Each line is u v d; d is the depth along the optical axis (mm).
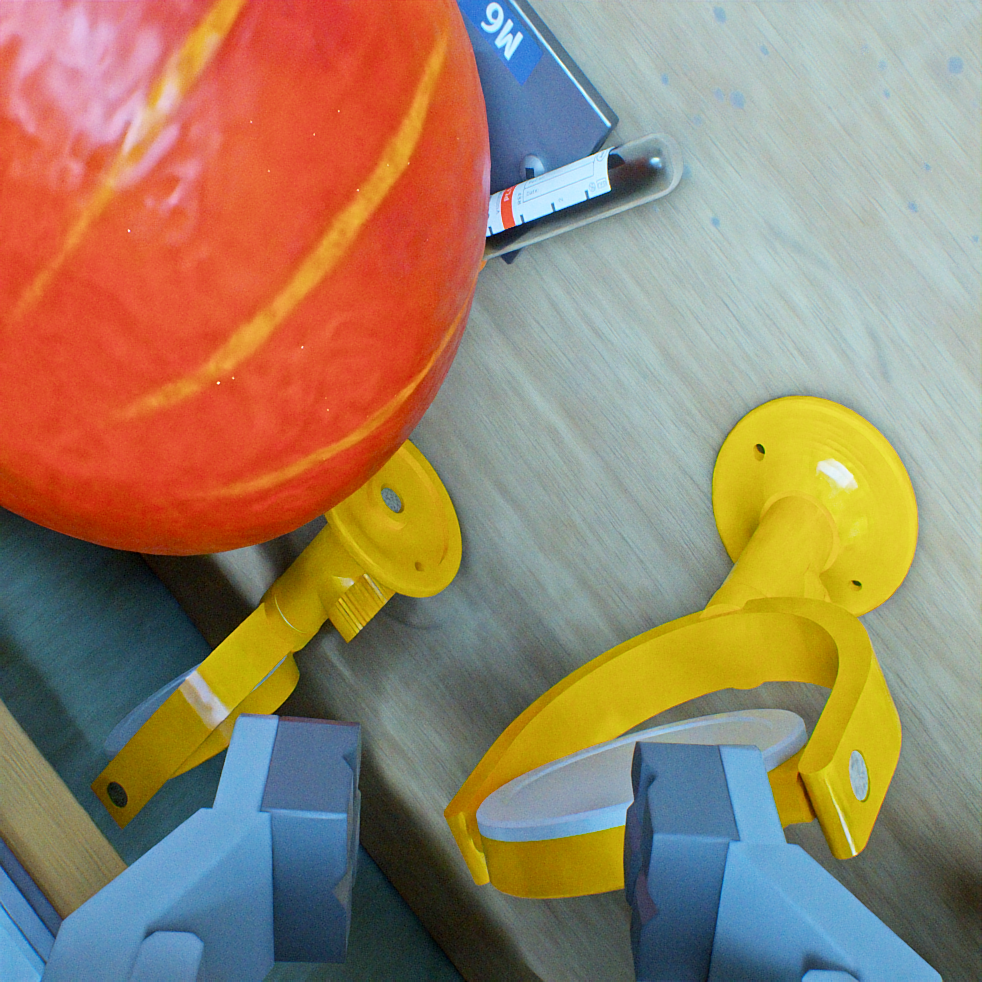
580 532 375
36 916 246
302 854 137
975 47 266
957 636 323
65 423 226
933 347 297
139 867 125
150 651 489
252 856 133
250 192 204
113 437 226
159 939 117
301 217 209
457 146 236
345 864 137
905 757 345
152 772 378
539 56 314
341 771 140
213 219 203
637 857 149
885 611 331
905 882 362
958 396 298
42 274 204
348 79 209
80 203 198
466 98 240
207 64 198
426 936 500
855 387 311
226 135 200
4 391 222
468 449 386
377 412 244
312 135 207
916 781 347
